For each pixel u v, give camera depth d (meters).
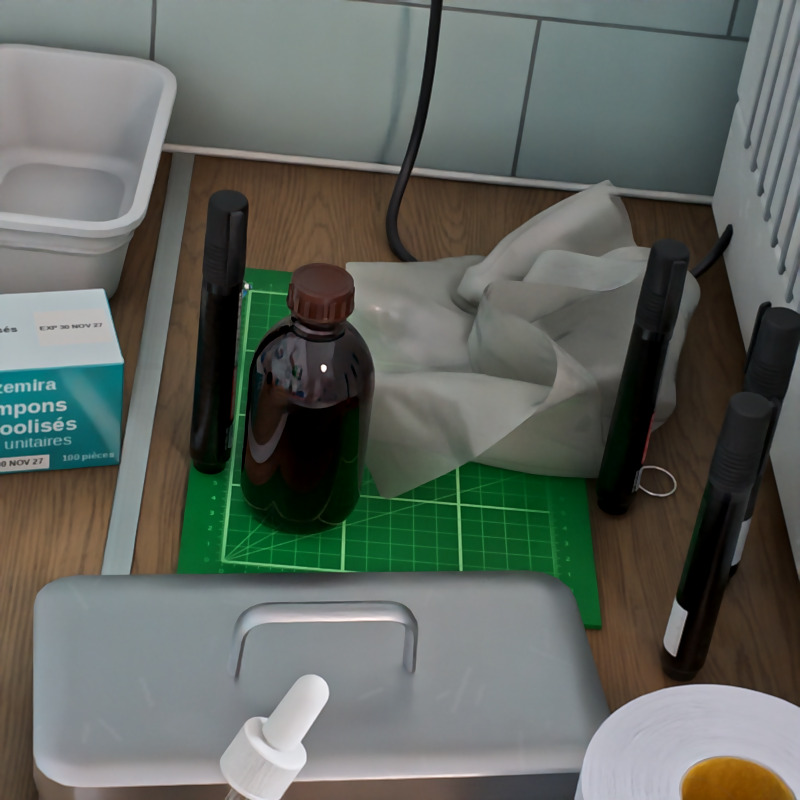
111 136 1.084
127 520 0.868
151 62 1.068
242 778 0.607
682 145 1.116
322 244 1.059
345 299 0.812
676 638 0.816
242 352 0.971
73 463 0.891
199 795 0.694
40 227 0.937
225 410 0.873
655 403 0.874
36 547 0.850
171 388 0.947
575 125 1.109
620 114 1.105
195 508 0.877
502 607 0.774
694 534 0.790
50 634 0.736
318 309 0.809
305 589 0.770
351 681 0.734
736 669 0.840
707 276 1.077
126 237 0.961
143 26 1.073
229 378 0.864
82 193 1.066
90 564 0.846
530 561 0.874
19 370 0.853
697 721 0.672
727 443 0.758
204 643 0.741
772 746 0.667
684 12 1.069
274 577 0.774
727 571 0.795
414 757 0.709
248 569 0.850
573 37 1.077
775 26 0.985
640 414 0.874
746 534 0.863
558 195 1.125
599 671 0.830
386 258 1.055
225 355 0.855
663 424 0.968
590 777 0.647
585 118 1.106
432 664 0.746
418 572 0.786
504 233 1.087
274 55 1.083
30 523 0.862
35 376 0.857
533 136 1.113
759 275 0.975
